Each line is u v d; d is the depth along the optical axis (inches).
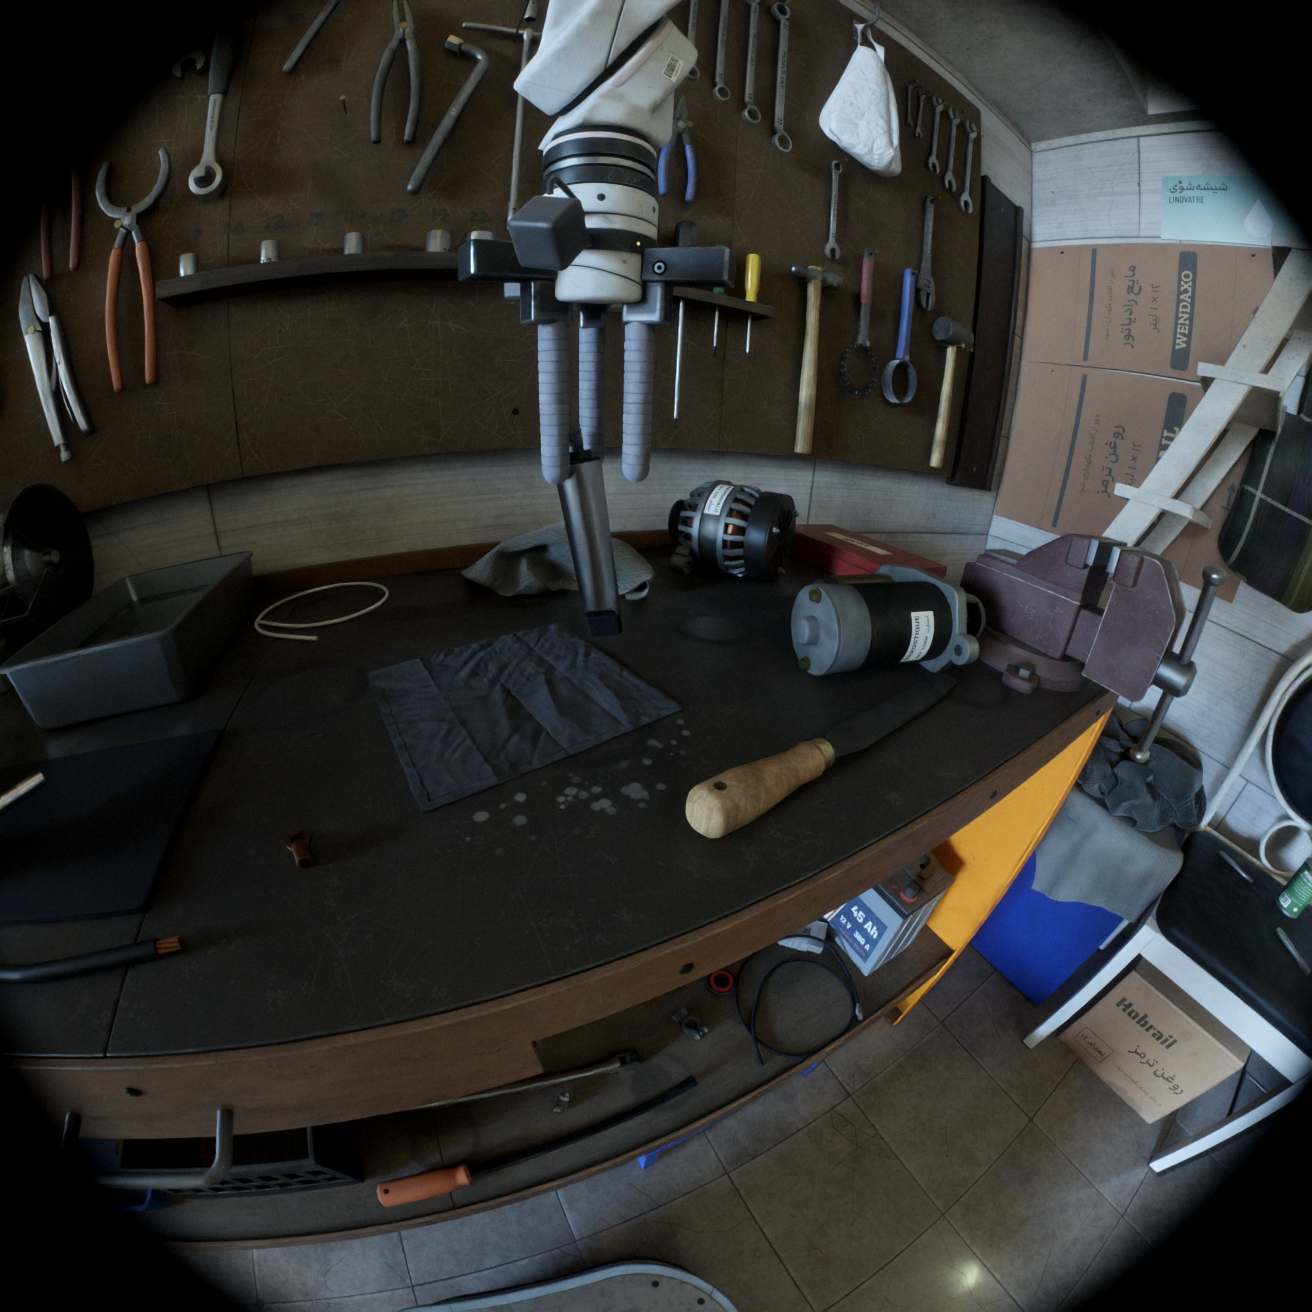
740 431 28.65
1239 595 25.14
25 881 4.92
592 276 8.00
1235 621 25.76
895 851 9.71
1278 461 18.38
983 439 40.47
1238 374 13.50
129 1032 3.87
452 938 7.00
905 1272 15.15
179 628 11.49
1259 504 20.47
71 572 13.12
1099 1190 15.84
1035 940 31.70
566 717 13.08
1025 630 17.08
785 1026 24.58
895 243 26.61
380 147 13.58
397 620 18.64
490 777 10.67
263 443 17.63
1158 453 29.31
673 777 11.18
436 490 23.86
